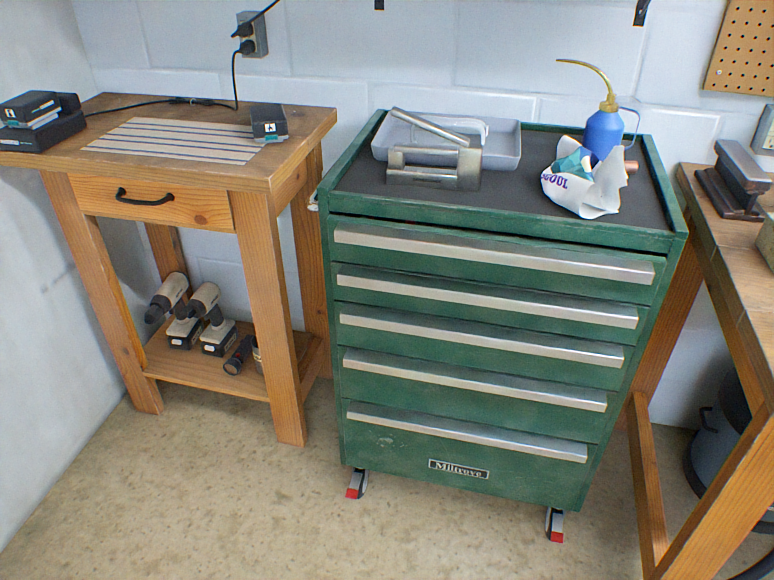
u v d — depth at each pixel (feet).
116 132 4.084
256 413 5.894
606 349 3.295
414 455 4.455
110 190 4.099
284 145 3.859
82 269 4.737
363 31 4.108
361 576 4.498
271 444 5.571
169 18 4.397
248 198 3.853
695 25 3.549
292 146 3.843
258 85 4.570
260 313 4.515
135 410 5.909
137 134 4.044
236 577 4.479
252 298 4.434
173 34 4.473
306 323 5.858
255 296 4.412
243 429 5.720
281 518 4.916
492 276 3.239
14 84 4.113
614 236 2.977
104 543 4.690
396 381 3.978
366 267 3.428
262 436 5.650
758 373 2.430
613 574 4.488
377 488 5.170
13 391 4.542
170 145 3.865
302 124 4.187
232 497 5.081
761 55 3.494
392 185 3.377
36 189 4.491
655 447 5.522
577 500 4.424
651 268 2.882
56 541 4.689
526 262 2.997
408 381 3.948
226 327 5.621
